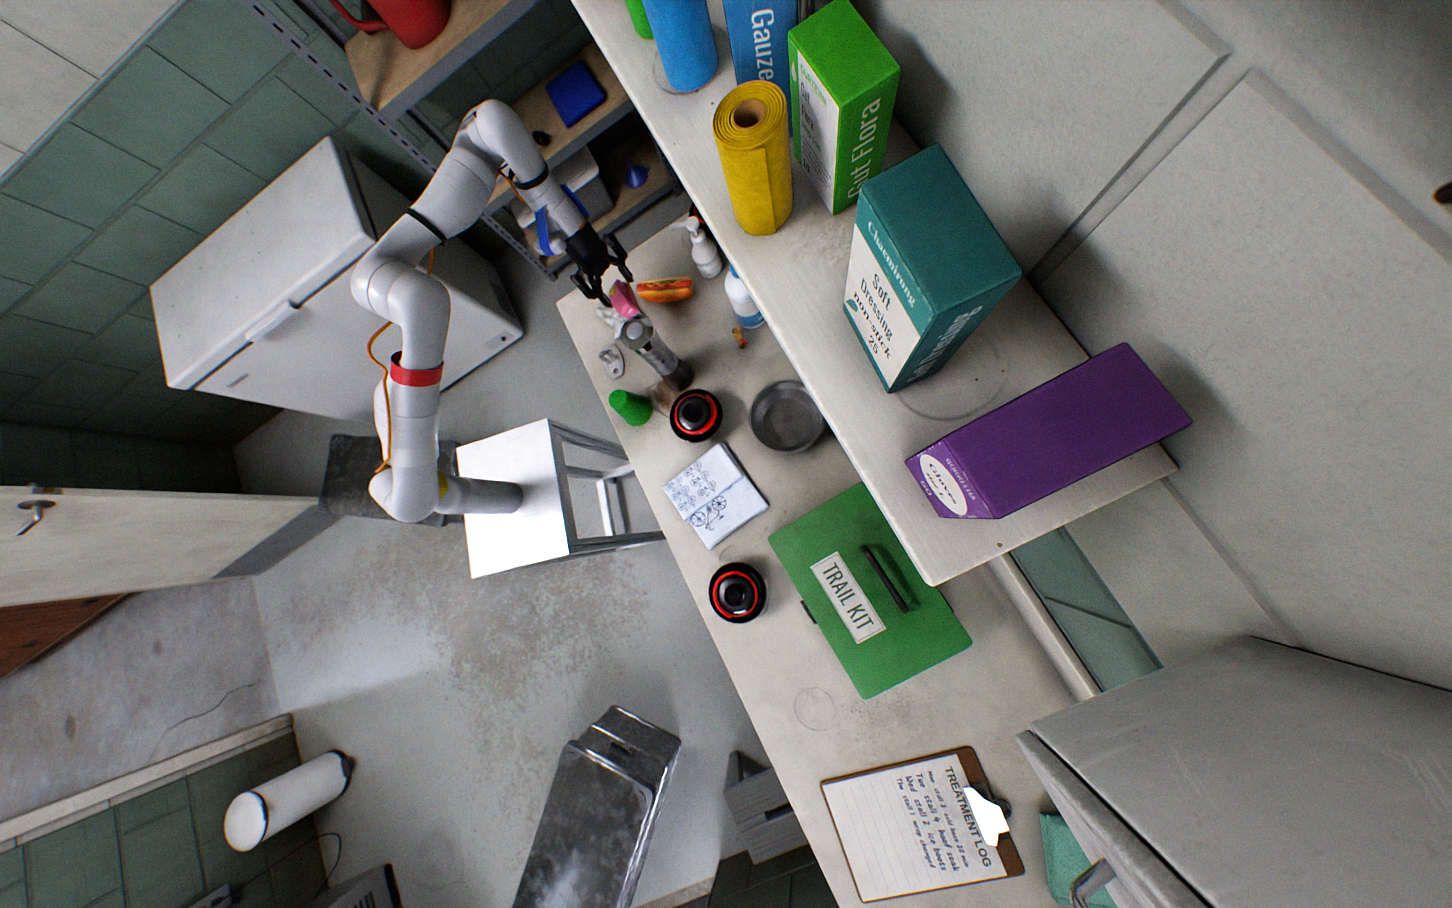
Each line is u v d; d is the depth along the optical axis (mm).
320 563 2356
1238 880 195
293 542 2320
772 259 405
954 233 221
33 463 1911
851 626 703
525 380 2178
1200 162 208
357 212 1414
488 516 1085
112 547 1696
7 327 1610
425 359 626
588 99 1596
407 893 1970
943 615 673
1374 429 200
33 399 1873
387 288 552
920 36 323
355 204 1425
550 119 1675
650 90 465
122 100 1267
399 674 2135
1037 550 601
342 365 1809
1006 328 347
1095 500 317
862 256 279
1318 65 161
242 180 1557
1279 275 203
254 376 1659
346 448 1950
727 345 960
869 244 260
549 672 1939
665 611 1844
